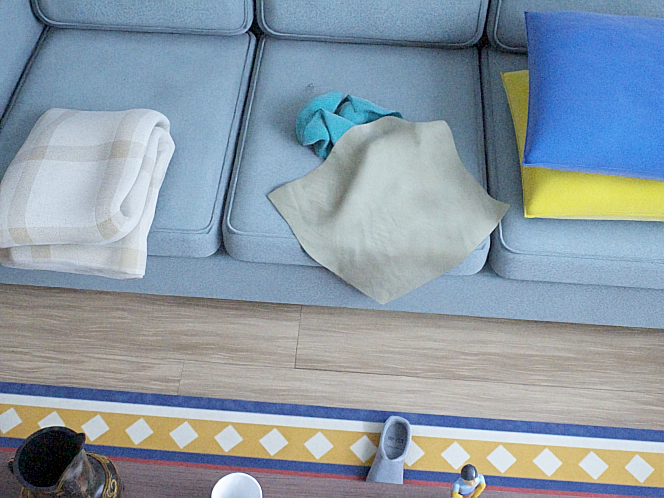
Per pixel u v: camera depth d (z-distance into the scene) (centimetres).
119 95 183.4
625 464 173.6
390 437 176.0
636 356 191.1
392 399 183.7
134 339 192.9
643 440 177.1
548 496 125.0
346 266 163.2
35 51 195.9
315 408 181.4
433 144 161.8
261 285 177.3
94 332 194.1
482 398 184.0
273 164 168.6
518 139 165.4
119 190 149.5
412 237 158.6
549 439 177.1
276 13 187.3
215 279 176.9
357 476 171.7
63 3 188.7
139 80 186.7
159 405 181.5
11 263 157.4
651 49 150.2
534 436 177.6
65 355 190.1
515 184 166.7
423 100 180.4
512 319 197.3
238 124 181.2
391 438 175.9
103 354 190.3
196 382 186.0
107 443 175.8
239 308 198.7
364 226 159.7
